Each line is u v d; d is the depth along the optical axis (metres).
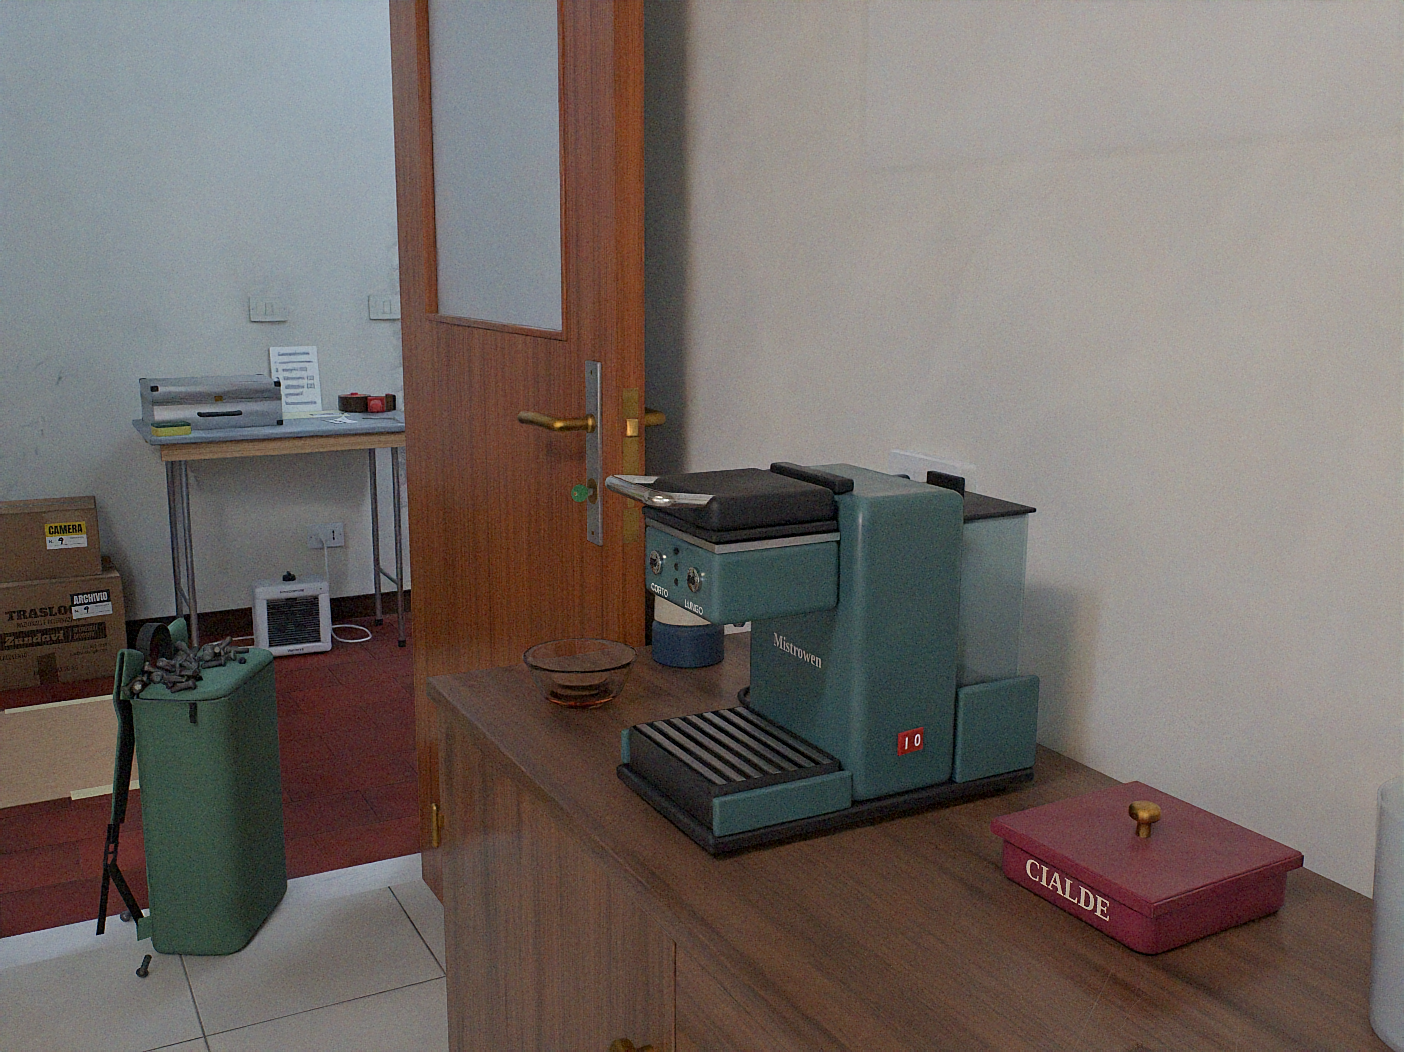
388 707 3.724
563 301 1.809
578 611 1.871
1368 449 0.946
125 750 2.312
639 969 1.003
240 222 4.227
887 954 0.868
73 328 4.058
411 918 2.552
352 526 4.564
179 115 4.091
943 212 1.335
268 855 2.507
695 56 1.753
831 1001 0.813
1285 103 0.981
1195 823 0.965
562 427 1.733
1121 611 1.169
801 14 1.527
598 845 1.031
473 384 2.164
